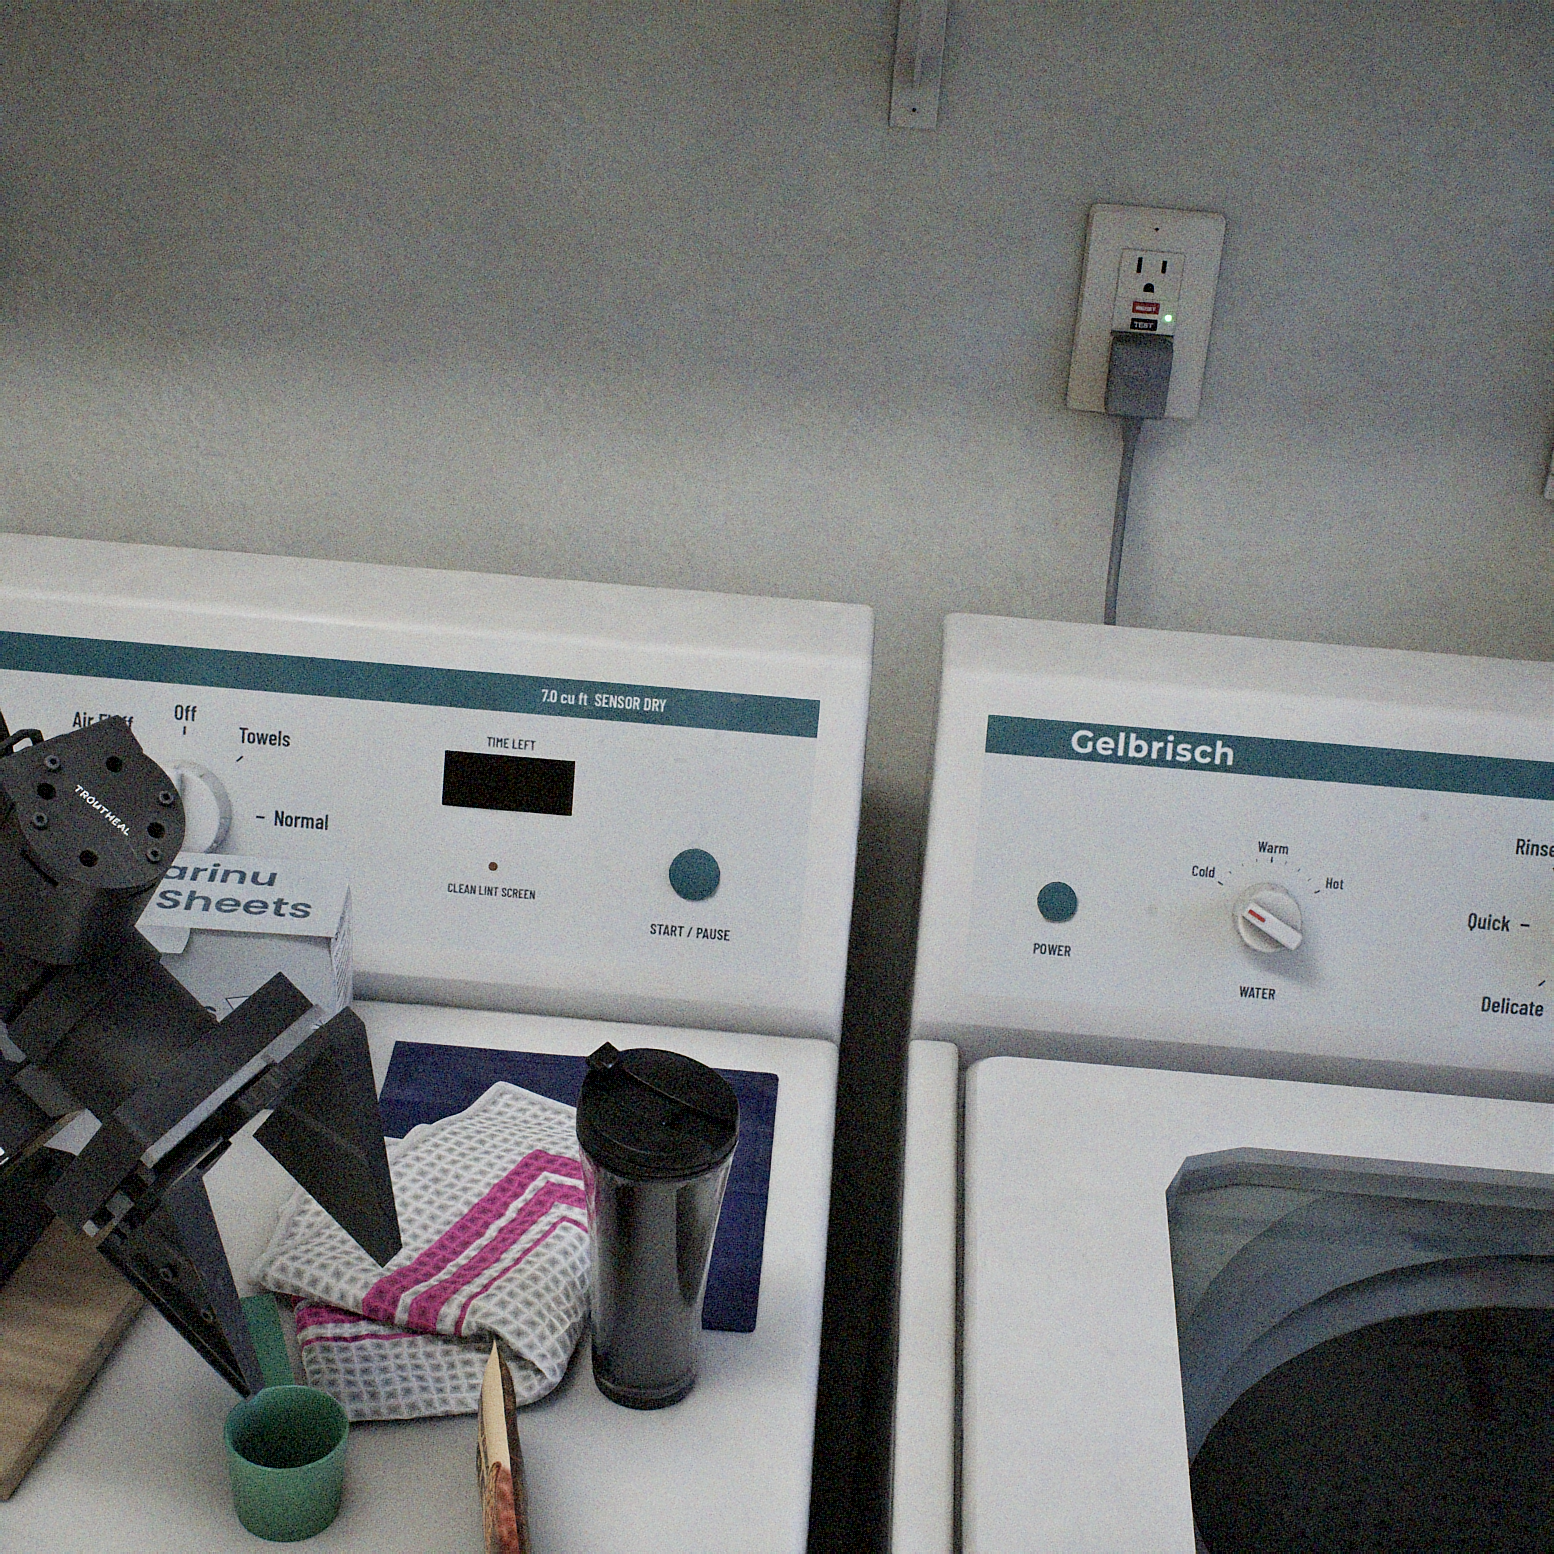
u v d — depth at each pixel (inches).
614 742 59.59
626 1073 49.31
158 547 61.60
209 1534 47.90
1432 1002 59.88
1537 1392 63.68
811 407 63.86
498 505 65.49
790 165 61.18
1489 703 59.41
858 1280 75.90
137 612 59.64
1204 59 59.55
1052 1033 60.28
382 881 60.23
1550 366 62.37
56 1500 48.32
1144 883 59.69
